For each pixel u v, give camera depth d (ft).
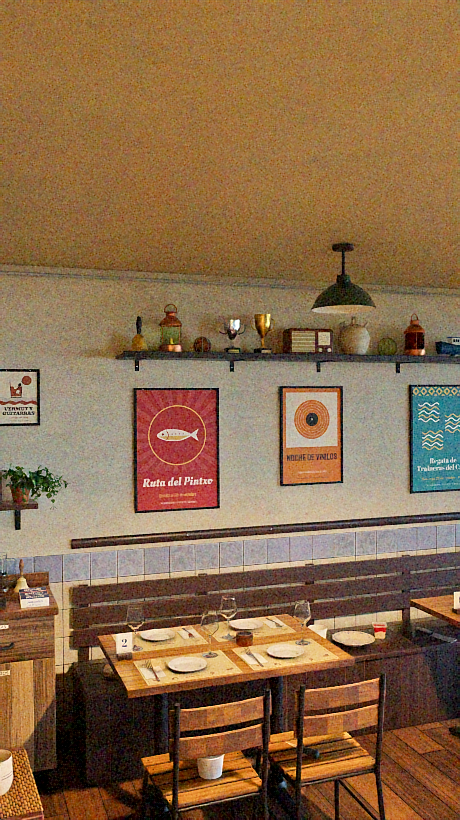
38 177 7.672
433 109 5.959
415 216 9.422
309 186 8.069
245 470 13.984
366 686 8.977
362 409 14.843
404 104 5.853
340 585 14.530
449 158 7.170
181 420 13.513
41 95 5.628
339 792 11.307
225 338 13.824
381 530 15.017
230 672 9.774
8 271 12.420
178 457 13.499
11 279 12.492
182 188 8.107
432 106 5.898
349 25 4.615
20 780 7.016
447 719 13.833
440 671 13.770
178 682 9.456
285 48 4.909
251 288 13.996
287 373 14.268
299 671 10.018
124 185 7.978
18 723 11.129
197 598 13.514
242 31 4.679
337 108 5.923
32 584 12.524
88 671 12.425
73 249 11.284
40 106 5.837
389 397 15.057
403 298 15.152
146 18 4.512
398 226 9.957
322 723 8.812
